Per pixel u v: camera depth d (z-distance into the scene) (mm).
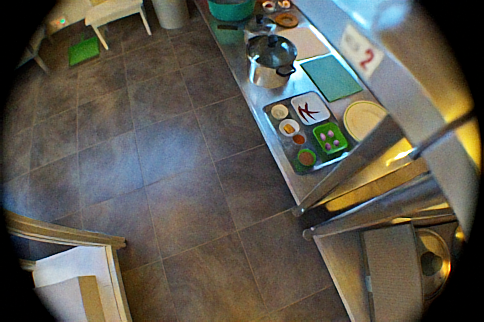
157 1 1289
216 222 918
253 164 1023
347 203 932
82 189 997
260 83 938
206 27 1466
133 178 1013
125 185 1000
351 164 386
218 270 841
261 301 789
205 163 1033
